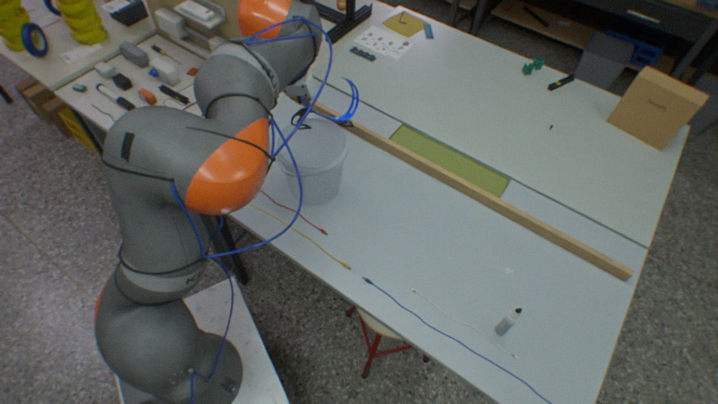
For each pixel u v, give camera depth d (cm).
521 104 161.9
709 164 254.0
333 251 121.6
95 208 219.6
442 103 160.5
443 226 128.0
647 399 174.3
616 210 133.9
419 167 140.1
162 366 77.0
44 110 234.9
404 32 186.9
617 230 129.4
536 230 126.8
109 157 58.8
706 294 203.4
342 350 181.9
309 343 183.1
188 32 162.6
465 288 116.3
